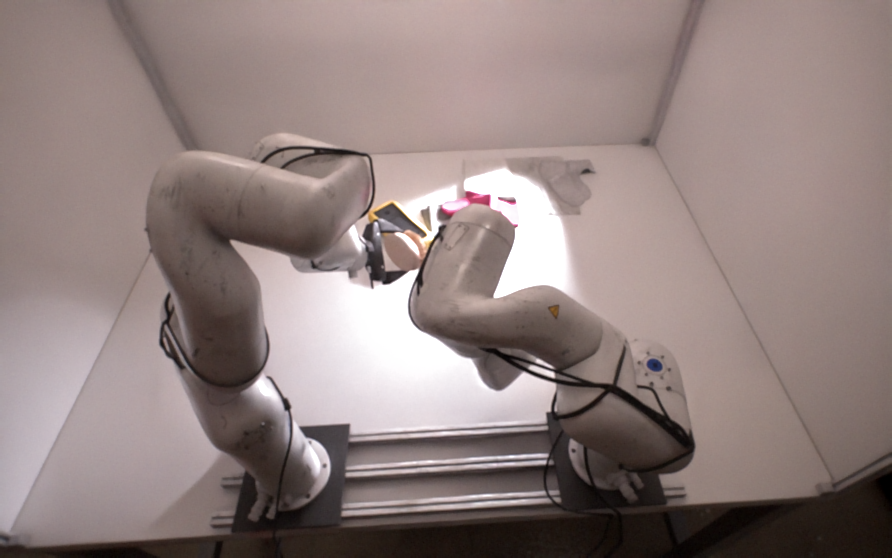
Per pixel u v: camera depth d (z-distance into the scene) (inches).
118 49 45.39
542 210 52.42
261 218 17.99
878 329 29.78
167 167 17.99
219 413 23.29
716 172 46.71
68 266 38.16
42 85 36.52
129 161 46.18
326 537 62.88
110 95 43.98
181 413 37.50
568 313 21.32
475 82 53.12
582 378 21.41
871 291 30.15
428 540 62.59
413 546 62.15
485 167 56.82
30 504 33.24
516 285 45.65
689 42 50.34
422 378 39.34
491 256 21.83
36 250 35.27
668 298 44.53
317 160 21.81
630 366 22.21
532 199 53.61
